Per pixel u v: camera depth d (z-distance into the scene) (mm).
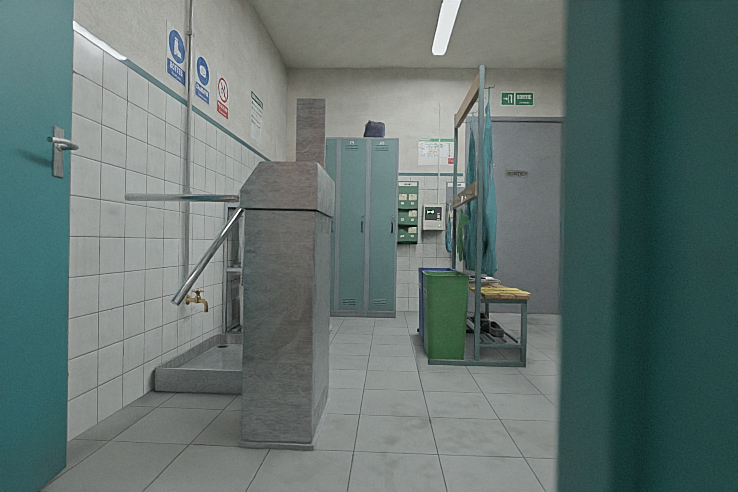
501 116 4297
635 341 141
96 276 1548
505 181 4313
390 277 3906
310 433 1409
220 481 1206
